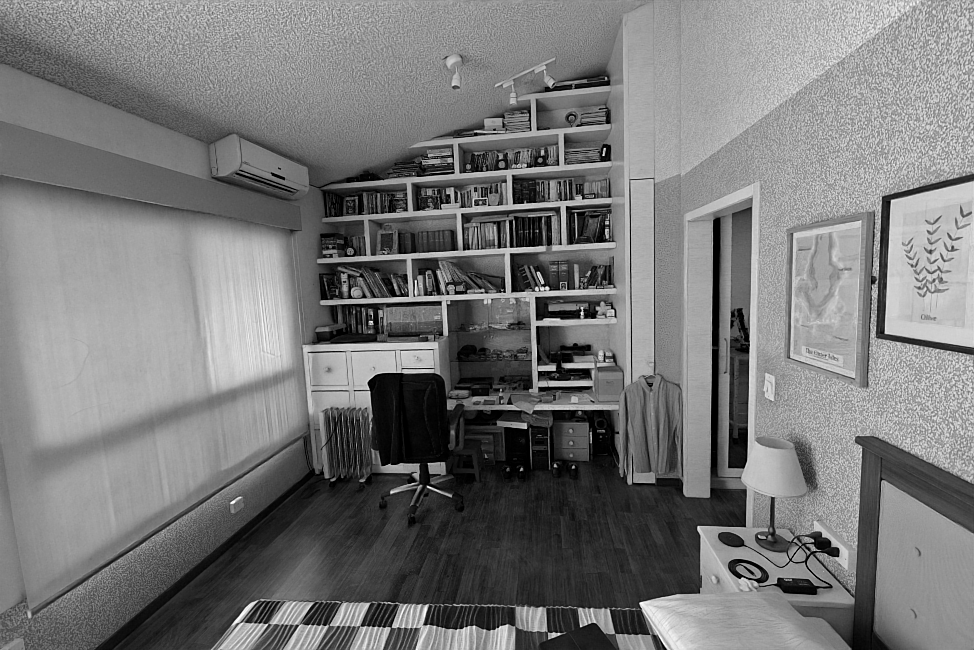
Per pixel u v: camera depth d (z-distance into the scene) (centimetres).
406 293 388.9
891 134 119.6
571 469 344.2
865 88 128.5
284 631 136.3
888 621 120.5
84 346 189.3
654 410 317.9
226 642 132.8
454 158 378.0
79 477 185.6
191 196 237.8
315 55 224.8
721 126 231.7
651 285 313.3
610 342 400.5
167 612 220.7
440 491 309.5
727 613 118.1
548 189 379.2
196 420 247.7
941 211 103.8
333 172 376.2
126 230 209.7
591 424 390.3
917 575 110.9
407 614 140.8
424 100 312.2
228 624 210.9
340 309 410.9
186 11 172.9
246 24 189.5
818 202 151.9
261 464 301.4
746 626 114.2
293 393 342.5
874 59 124.6
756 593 128.6
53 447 176.1
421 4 216.8
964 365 100.7
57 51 169.3
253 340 298.1
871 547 126.3
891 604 119.0
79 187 180.2
